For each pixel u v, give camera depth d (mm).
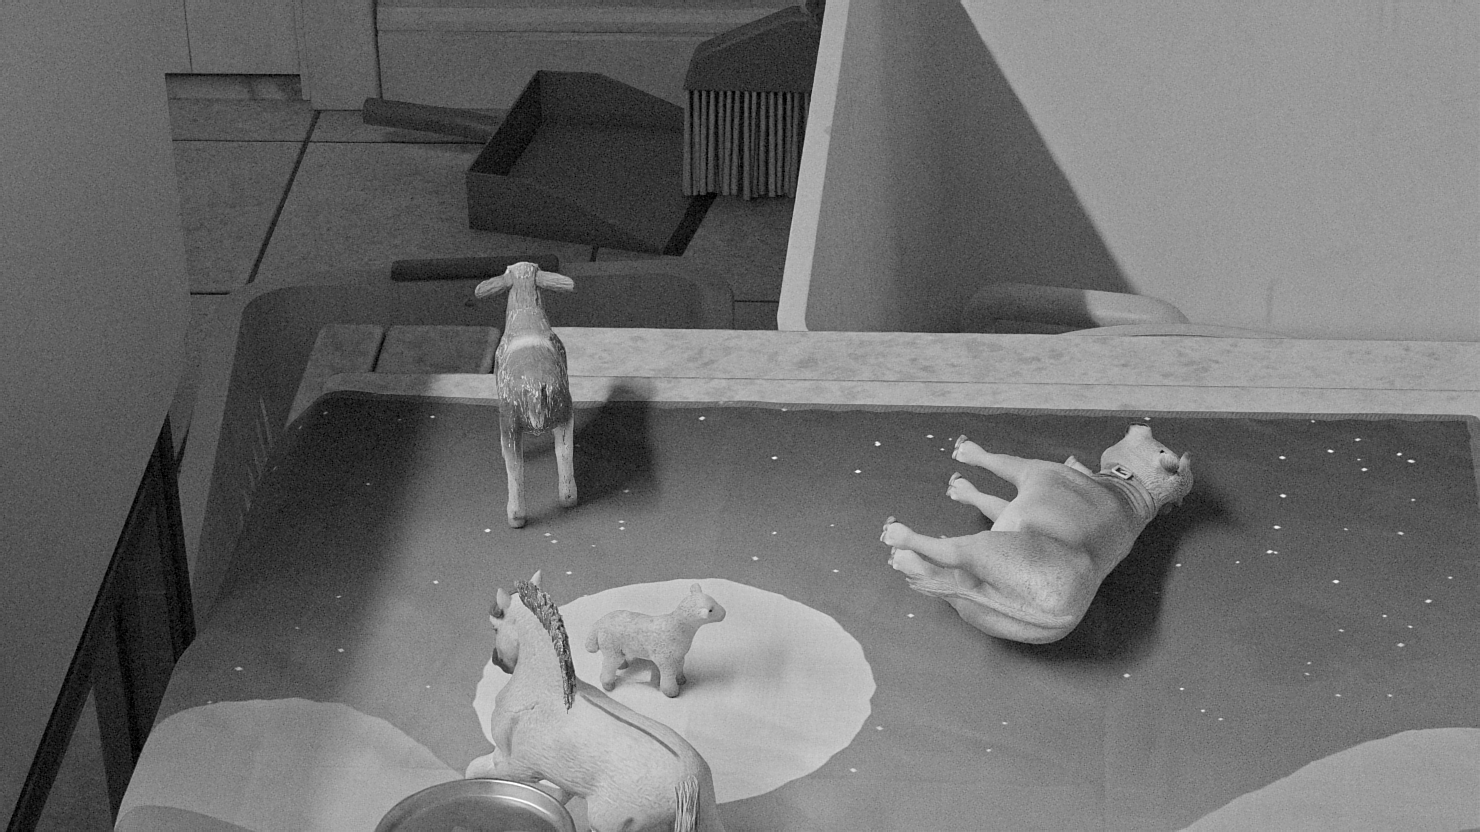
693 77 3576
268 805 1238
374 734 1270
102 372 1804
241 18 3849
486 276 2971
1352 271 2211
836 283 1822
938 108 2187
